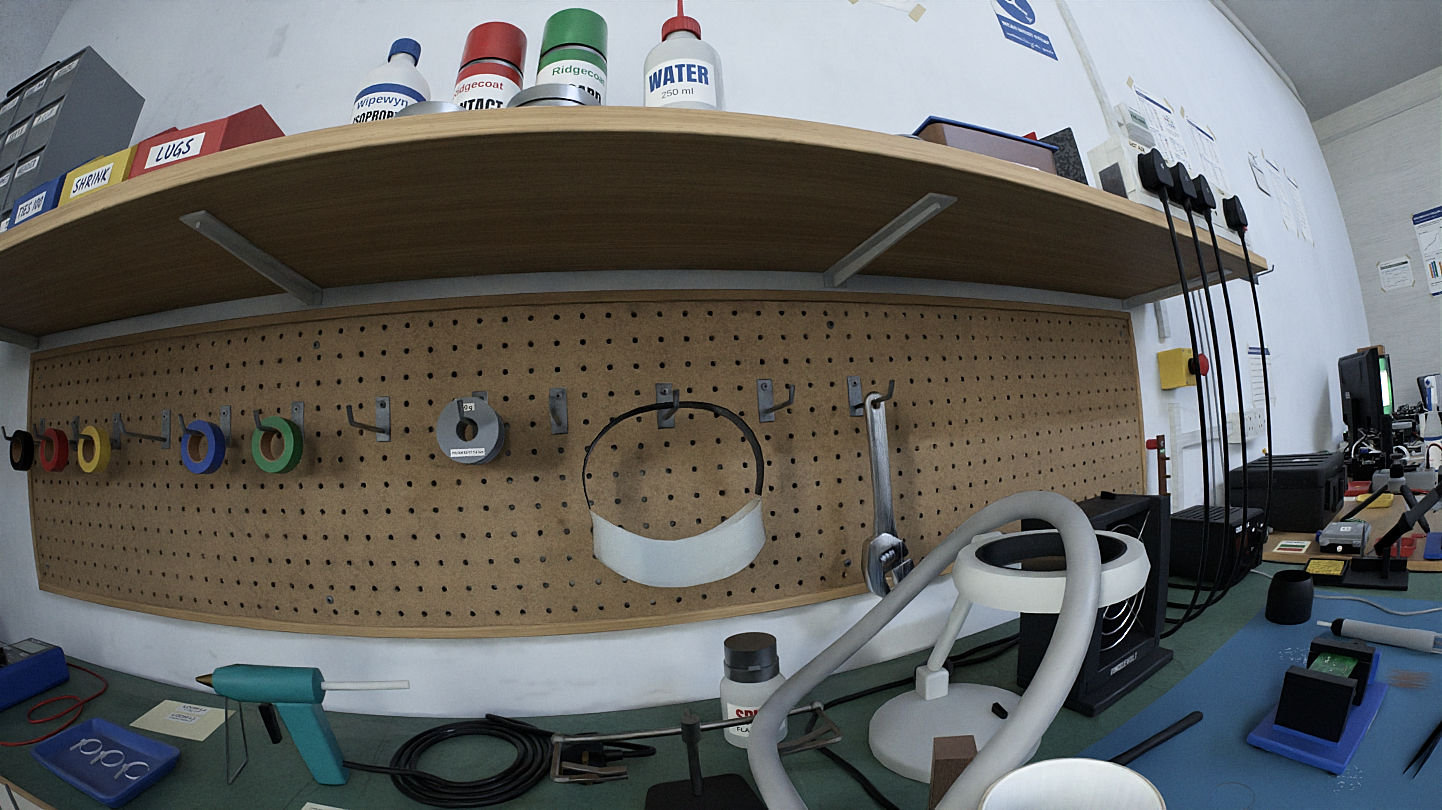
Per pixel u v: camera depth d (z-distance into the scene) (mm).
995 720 337
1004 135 414
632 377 499
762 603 505
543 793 313
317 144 225
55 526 282
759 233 446
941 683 397
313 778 267
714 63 341
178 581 346
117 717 217
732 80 576
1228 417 802
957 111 664
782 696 317
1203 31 1142
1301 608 309
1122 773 133
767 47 594
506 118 256
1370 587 282
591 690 472
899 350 574
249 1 413
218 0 396
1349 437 942
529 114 259
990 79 696
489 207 342
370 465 428
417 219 338
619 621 469
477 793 295
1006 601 230
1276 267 1008
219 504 375
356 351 433
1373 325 1837
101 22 309
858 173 340
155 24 358
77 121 210
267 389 403
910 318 582
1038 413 622
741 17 590
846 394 552
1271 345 929
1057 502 253
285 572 390
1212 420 784
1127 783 129
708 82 333
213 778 214
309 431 413
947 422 582
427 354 452
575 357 488
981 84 688
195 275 320
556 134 266
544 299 481
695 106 326
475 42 376
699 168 325
